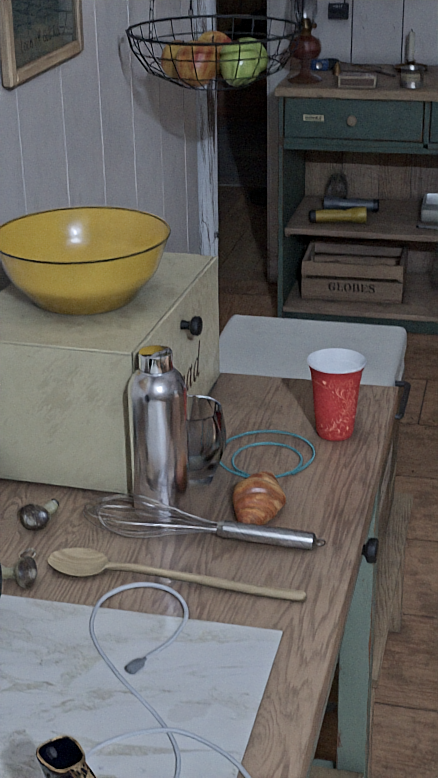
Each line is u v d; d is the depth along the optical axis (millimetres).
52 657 1255
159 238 1633
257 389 1830
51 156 1892
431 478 3401
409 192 4547
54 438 1539
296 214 4424
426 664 2665
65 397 1509
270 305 4608
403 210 4444
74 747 923
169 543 1450
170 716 1170
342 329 2498
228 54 2009
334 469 1604
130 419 1451
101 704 1187
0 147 1702
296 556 1419
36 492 1565
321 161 4577
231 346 2430
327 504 1524
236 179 6164
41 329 1530
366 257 4691
